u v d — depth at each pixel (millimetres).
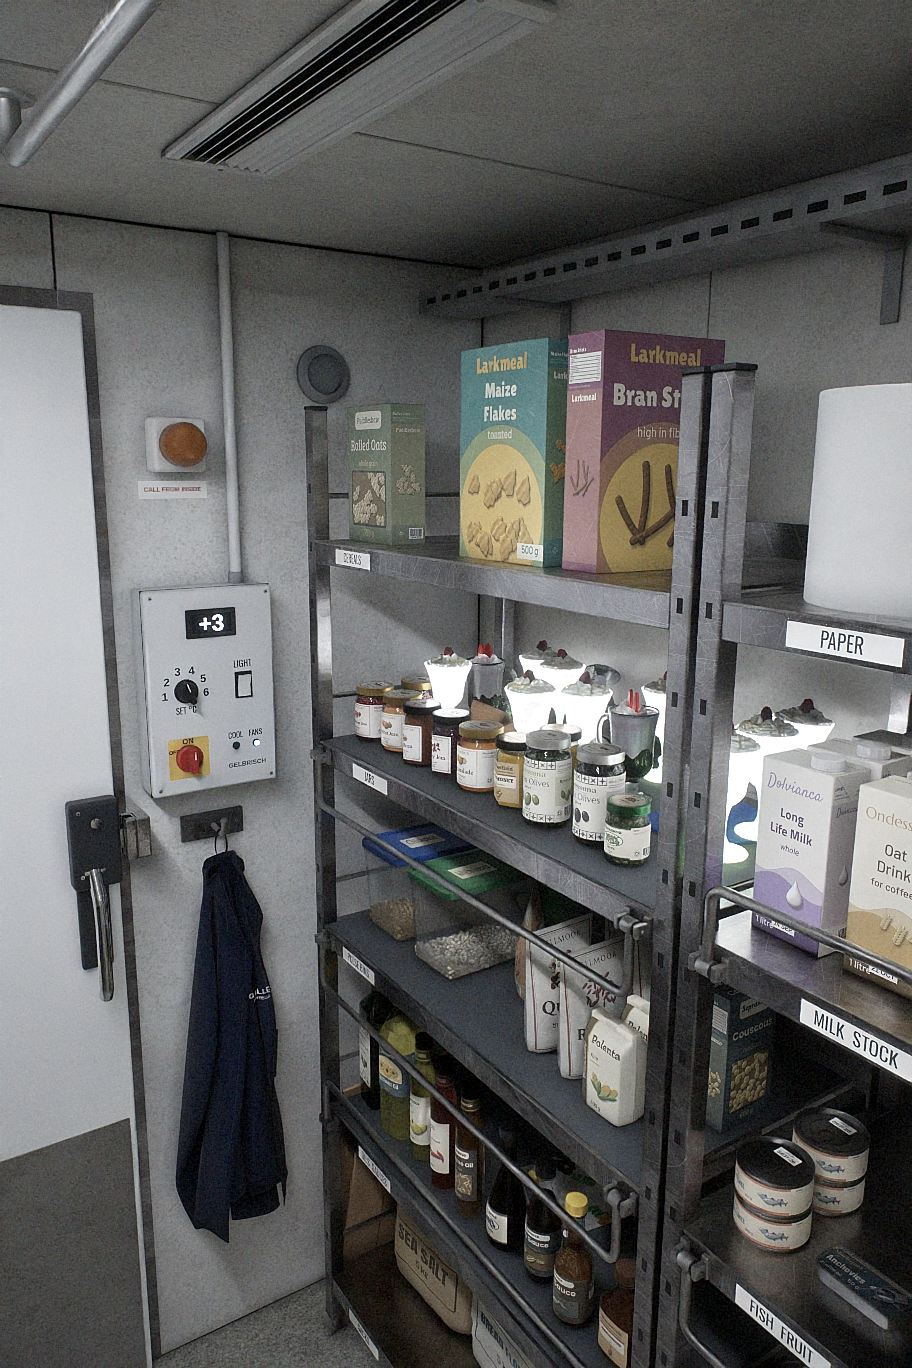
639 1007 1374
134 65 984
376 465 1654
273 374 1800
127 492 1697
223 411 1746
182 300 1691
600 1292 1530
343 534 1933
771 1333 1048
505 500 1352
